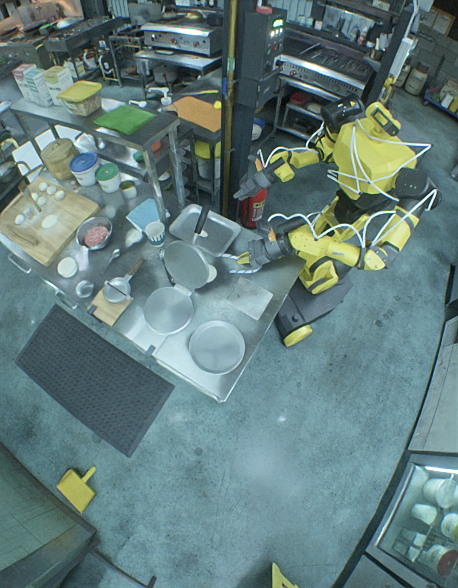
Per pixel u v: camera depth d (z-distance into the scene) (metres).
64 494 1.504
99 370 1.825
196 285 1.030
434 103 3.357
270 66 0.985
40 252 1.153
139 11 2.401
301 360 1.914
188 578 1.354
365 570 1.190
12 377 1.769
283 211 2.388
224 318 1.101
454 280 2.074
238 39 0.940
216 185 2.265
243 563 1.407
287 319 1.798
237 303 1.117
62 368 1.819
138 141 0.826
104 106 0.921
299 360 1.913
